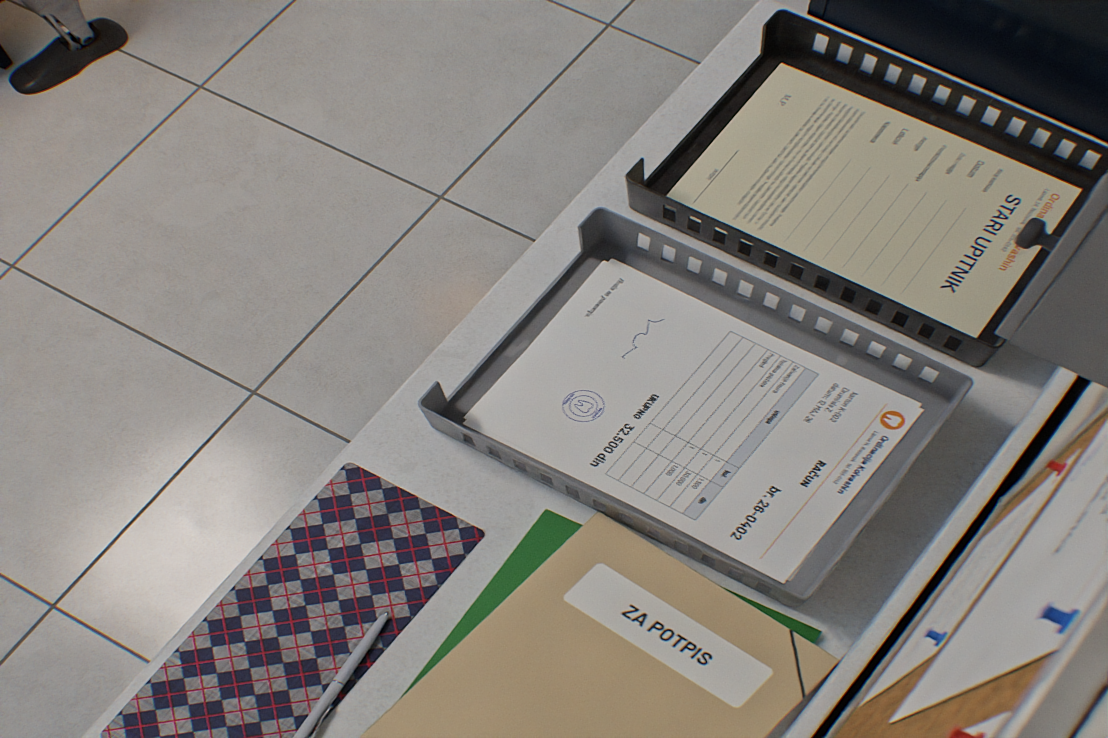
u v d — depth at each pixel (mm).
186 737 1218
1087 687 396
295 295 2355
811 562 1263
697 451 1303
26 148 2477
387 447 1317
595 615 1241
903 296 1358
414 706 1215
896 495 1288
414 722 1209
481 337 1356
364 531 1286
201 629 1254
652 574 1254
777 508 1281
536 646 1232
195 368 2310
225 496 2227
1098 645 401
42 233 2411
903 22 1425
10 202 2436
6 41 2567
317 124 2480
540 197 2415
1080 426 853
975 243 1378
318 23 2562
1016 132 1430
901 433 1305
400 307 2343
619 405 1321
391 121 2478
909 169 1410
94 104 2508
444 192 2423
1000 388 1325
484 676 1223
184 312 2348
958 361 1336
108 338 2334
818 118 1435
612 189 1413
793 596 1195
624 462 1300
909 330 1329
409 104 2491
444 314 2336
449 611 1257
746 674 1219
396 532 1285
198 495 2228
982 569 833
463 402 1327
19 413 2287
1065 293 940
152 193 2435
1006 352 1339
